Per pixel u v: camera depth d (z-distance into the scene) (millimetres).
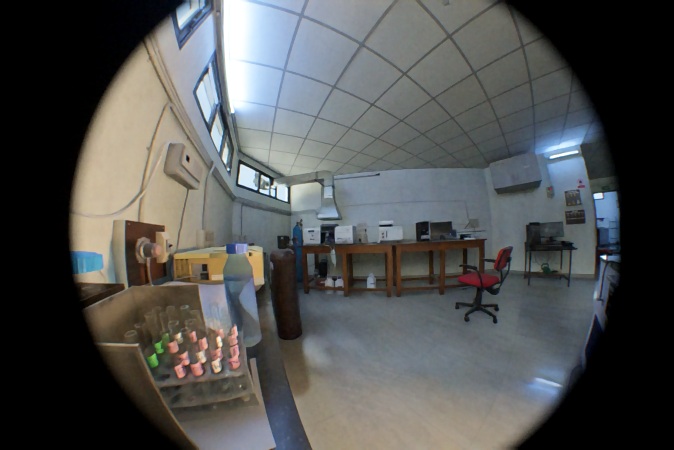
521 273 2208
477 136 1817
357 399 679
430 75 1014
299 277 3368
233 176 2008
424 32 631
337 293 2604
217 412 115
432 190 3164
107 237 186
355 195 3517
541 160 1780
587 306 634
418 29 618
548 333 689
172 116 421
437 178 3145
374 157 2777
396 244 2333
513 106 1069
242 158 2221
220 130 1417
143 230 312
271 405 155
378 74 1076
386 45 787
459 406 494
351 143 2295
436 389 660
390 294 2341
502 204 2601
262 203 2767
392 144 2313
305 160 2782
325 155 2648
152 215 405
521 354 655
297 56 859
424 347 1098
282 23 571
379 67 1000
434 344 1109
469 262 2922
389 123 1798
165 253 401
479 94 1084
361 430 474
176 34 205
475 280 1387
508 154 2112
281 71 977
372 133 2033
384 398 669
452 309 1662
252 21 501
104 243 174
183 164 514
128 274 230
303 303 2217
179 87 391
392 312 1835
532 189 2020
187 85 444
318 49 821
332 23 620
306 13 530
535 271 1965
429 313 1676
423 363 916
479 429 320
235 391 164
